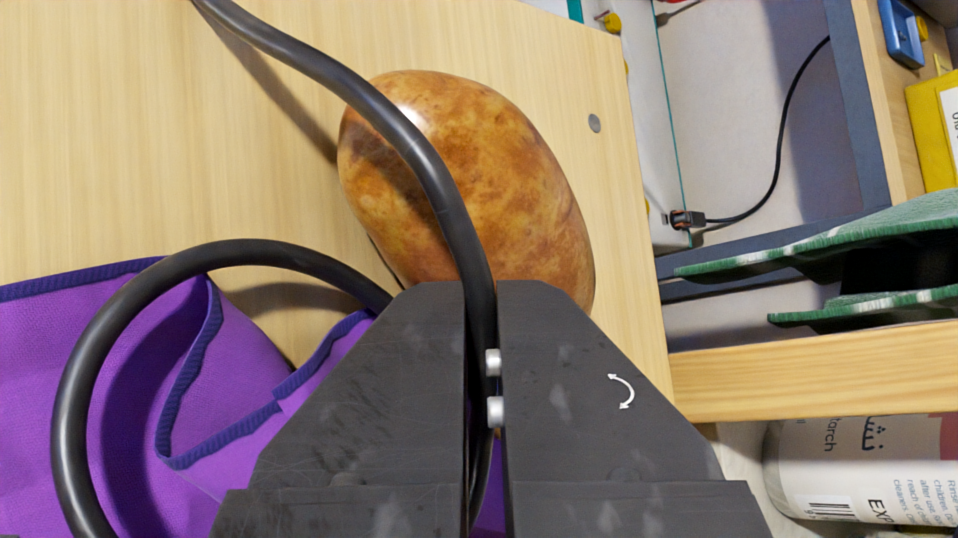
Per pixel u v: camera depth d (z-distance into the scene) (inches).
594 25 47.68
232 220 8.04
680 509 4.05
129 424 6.92
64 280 6.69
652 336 12.82
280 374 7.63
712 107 54.00
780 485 15.69
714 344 53.70
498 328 6.38
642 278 12.93
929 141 32.56
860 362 11.87
